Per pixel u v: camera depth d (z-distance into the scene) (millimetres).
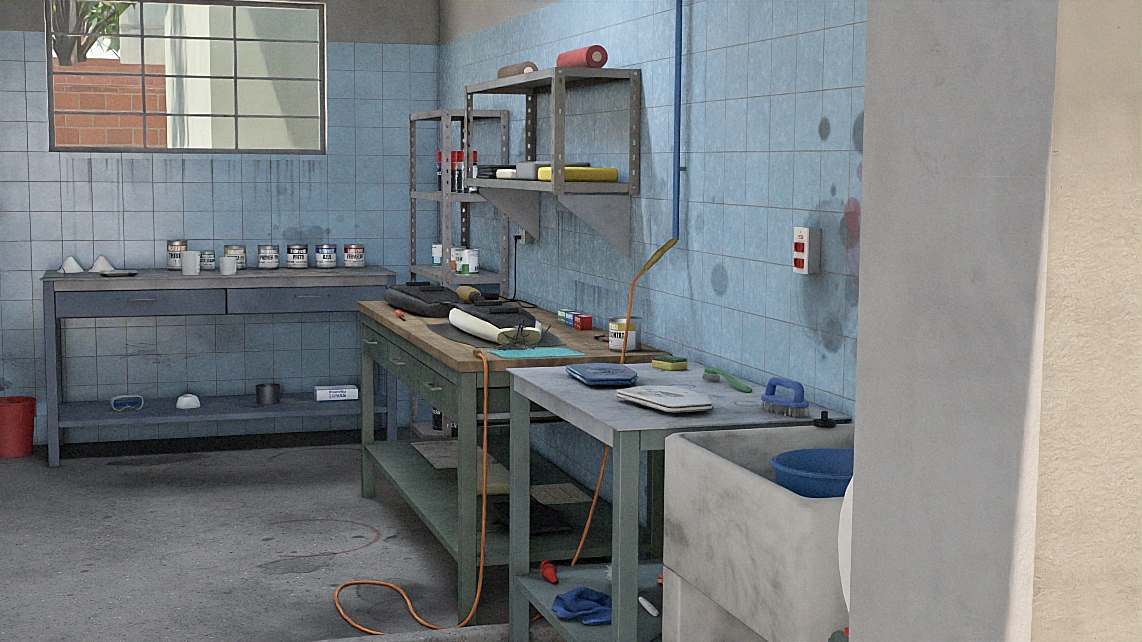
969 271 821
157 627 4496
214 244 7520
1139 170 764
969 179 819
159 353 7492
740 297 4059
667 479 3196
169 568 5147
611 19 5057
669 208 4567
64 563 5200
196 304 6950
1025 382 773
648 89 4721
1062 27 740
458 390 4414
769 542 2695
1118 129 757
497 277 6479
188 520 5835
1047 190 751
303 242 7659
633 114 4865
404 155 7776
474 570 4452
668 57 4543
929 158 859
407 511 6014
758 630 2752
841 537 2296
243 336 7615
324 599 4796
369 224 7757
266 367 7669
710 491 2962
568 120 5568
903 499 897
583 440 5486
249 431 7677
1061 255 755
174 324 7500
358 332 7800
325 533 5647
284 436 7631
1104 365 770
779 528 2652
